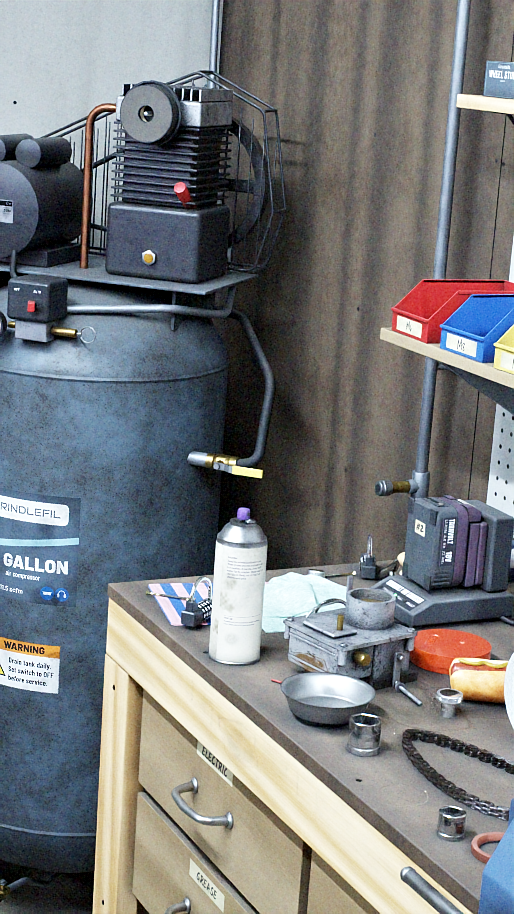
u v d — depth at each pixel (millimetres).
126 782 2502
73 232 3252
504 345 2281
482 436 2788
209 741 2209
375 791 1873
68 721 3132
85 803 3174
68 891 3557
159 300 3123
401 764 1948
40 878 3602
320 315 3265
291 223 3355
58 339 3001
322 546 3298
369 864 1846
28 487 3043
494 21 2707
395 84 2983
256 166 3186
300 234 3323
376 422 3093
